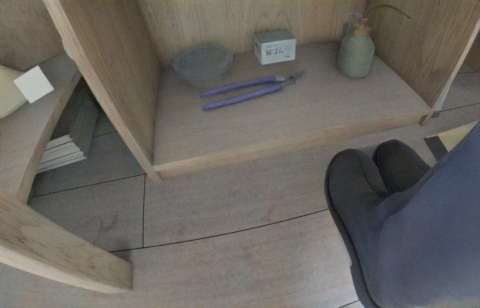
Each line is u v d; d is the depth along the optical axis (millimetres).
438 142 401
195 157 374
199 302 284
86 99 524
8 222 129
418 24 364
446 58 324
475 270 91
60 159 455
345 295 268
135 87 353
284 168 411
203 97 464
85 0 203
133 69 354
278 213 359
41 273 171
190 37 518
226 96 465
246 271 307
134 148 328
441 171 137
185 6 455
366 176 323
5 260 134
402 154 342
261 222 353
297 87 464
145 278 309
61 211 392
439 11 301
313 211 354
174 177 421
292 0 483
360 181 317
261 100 447
